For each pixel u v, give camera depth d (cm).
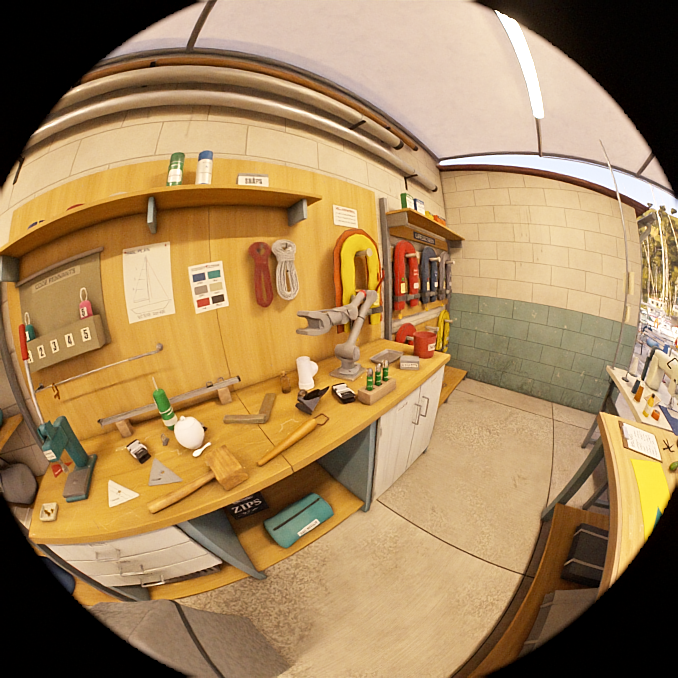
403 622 28.8
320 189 98.4
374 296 110.8
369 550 75.2
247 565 49.2
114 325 50.4
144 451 43.5
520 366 188.8
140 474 36.8
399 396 81.7
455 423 170.8
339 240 103.6
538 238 137.3
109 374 50.3
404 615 32.8
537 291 156.3
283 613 36.3
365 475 89.1
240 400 84.5
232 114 54.0
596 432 85.1
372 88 78.5
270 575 58.3
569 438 100.7
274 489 107.1
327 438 61.5
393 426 87.2
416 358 104.5
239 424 67.9
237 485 42.5
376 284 125.9
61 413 30.5
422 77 55.1
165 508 29.6
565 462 82.1
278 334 102.3
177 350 71.0
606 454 24.3
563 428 115.2
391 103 95.6
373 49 35.3
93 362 44.5
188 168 53.3
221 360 85.1
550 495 65.8
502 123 75.0
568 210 95.2
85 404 41.2
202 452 52.4
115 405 52.3
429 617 27.9
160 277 60.7
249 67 36.8
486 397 200.0
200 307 74.8
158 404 55.4
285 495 103.2
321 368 113.1
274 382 99.6
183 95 27.9
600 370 101.9
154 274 58.7
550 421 131.7
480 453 129.0
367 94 87.1
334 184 103.2
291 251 90.2
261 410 75.0
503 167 129.4
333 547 78.6
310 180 93.0
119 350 53.1
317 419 71.1
